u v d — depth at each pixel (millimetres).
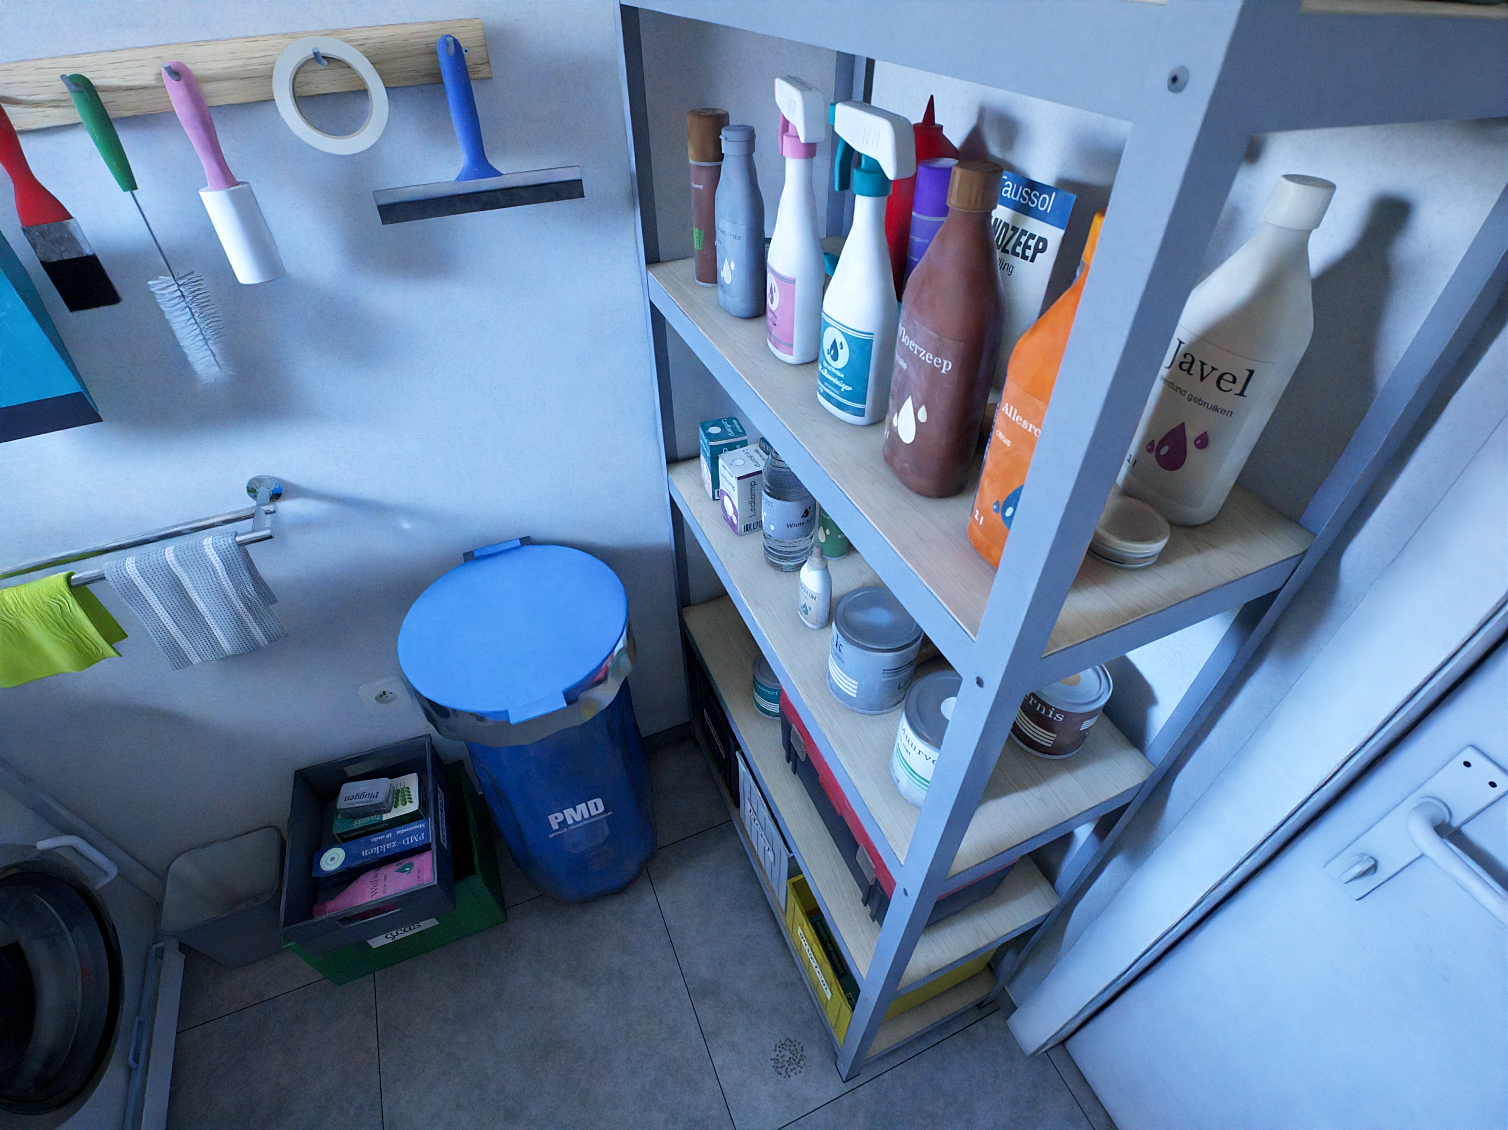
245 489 1025
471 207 860
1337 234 517
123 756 1222
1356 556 570
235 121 765
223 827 1426
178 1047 1341
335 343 953
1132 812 867
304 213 846
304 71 750
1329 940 751
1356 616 568
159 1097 1226
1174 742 748
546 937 1510
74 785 1217
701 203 906
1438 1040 660
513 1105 1284
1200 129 252
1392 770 644
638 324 1114
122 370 868
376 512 1134
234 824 1433
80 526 960
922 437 579
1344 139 494
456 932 1479
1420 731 612
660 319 1111
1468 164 434
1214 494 559
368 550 1170
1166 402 550
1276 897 803
